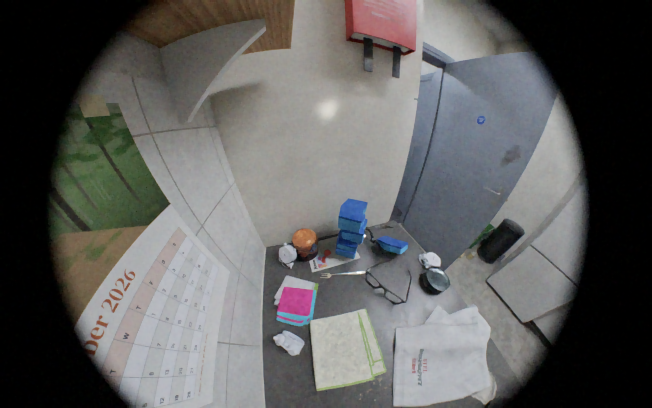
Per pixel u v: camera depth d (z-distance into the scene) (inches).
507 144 16.32
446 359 5.93
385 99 10.61
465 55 19.48
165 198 4.29
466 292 33.61
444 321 8.37
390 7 4.15
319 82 8.98
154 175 3.70
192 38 2.68
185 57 3.14
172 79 3.53
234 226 11.28
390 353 7.88
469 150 27.40
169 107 4.03
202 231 6.79
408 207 63.89
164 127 3.98
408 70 8.75
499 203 21.46
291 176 13.96
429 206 48.81
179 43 2.57
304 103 9.91
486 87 15.64
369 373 6.76
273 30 4.10
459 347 5.94
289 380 6.77
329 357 8.14
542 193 18.70
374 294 12.88
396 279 13.91
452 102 26.95
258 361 7.60
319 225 19.22
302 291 13.17
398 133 13.15
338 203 17.56
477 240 44.51
